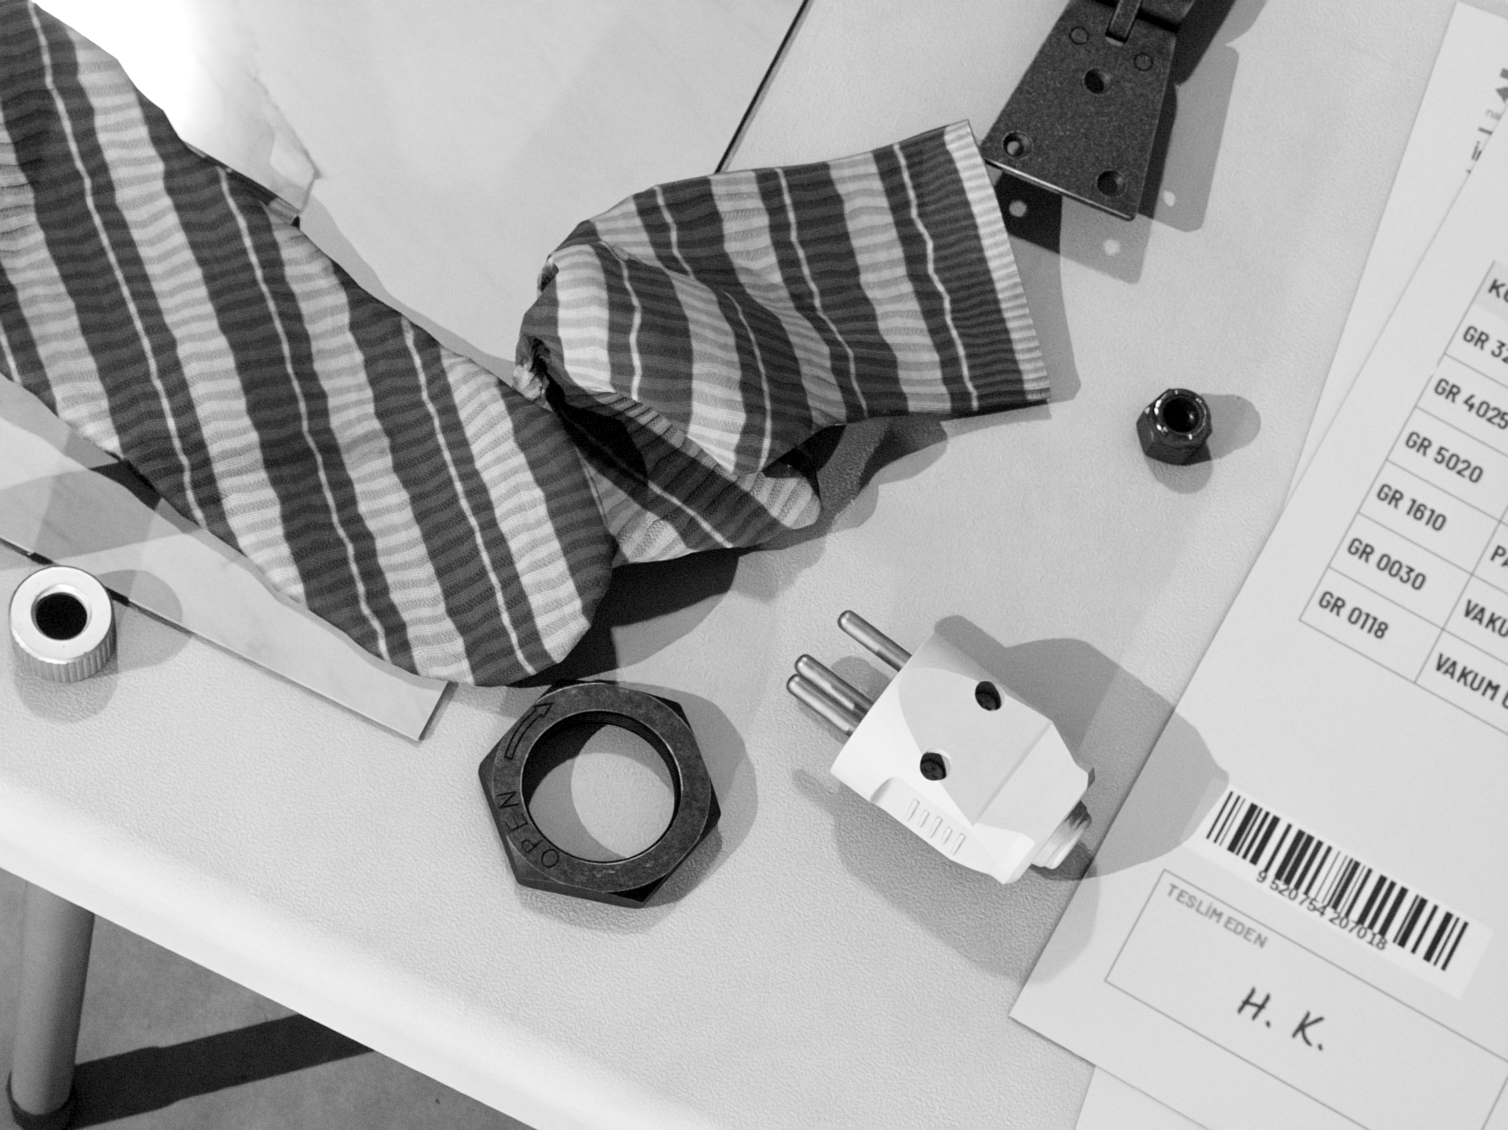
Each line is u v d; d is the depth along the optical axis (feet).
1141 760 2.450
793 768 2.419
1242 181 2.598
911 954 2.388
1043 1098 2.367
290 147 2.511
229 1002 4.812
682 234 2.508
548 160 2.532
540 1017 2.345
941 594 2.472
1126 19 2.572
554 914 2.368
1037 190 2.577
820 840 2.406
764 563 2.464
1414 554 2.517
